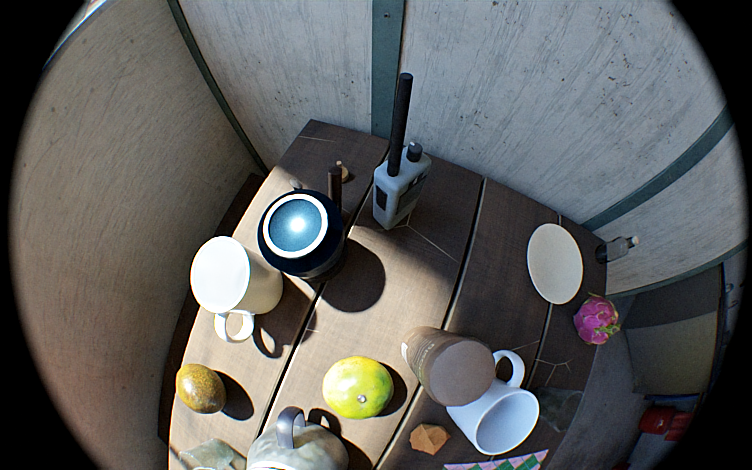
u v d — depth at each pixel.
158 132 0.327
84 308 0.175
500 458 0.191
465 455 0.200
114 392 0.201
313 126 0.389
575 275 0.289
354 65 0.285
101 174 0.208
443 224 0.326
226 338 0.195
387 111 0.345
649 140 0.137
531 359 0.254
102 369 0.187
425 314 0.281
